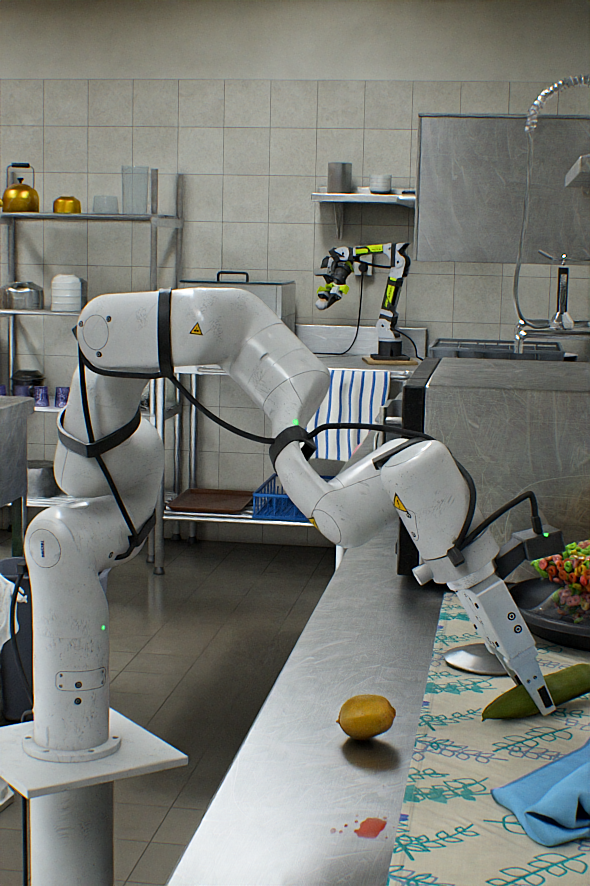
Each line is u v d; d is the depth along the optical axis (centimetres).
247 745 137.4
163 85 602.4
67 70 607.6
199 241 609.6
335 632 177.7
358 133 593.1
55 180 615.2
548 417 196.1
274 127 597.9
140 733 184.9
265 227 604.5
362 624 181.7
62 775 169.8
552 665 165.2
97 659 175.4
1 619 333.8
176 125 604.0
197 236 609.4
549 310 591.6
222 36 595.8
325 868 110.8
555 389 195.9
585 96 577.3
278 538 622.8
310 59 591.7
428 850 114.1
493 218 448.1
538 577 191.6
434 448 140.8
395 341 563.7
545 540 144.0
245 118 599.2
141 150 607.7
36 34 607.4
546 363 237.9
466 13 579.7
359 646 171.8
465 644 173.1
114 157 609.9
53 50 607.3
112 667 440.8
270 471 619.1
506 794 122.4
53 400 615.2
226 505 581.8
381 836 117.0
